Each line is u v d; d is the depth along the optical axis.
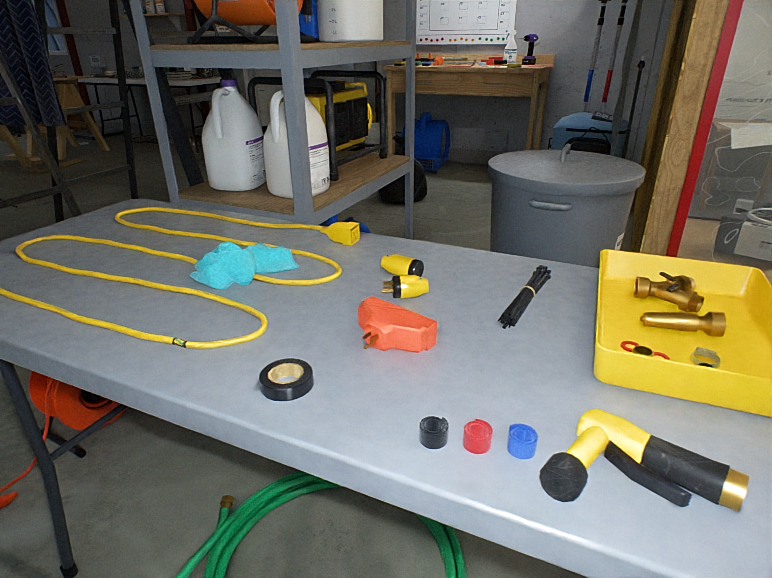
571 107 4.422
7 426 1.661
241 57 1.165
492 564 1.211
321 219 1.344
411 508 0.515
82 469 1.491
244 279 0.893
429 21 4.602
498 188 1.839
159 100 1.315
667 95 2.359
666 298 0.800
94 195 4.103
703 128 1.907
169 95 2.402
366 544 1.262
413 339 0.693
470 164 4.949
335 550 1.248
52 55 6.786
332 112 1.459
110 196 4.072
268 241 1.091
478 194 4.017
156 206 1.327
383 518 1.329
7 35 2.322
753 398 0.569
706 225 3.284
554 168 1.739
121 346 0.725
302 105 1.171
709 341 0.713
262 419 0.583
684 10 2.322
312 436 0.558
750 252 2.732
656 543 0.437
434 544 1.260
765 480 0.497
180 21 5.733
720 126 3.323
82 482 1.448
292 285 0.897
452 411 0.592
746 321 0.762
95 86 5.877
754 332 0.734
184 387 0.638
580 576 1.182
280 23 1.088
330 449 0.540
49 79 2.364
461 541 1.267
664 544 0.436
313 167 1.352
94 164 5.118
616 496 0.481
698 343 0.709
